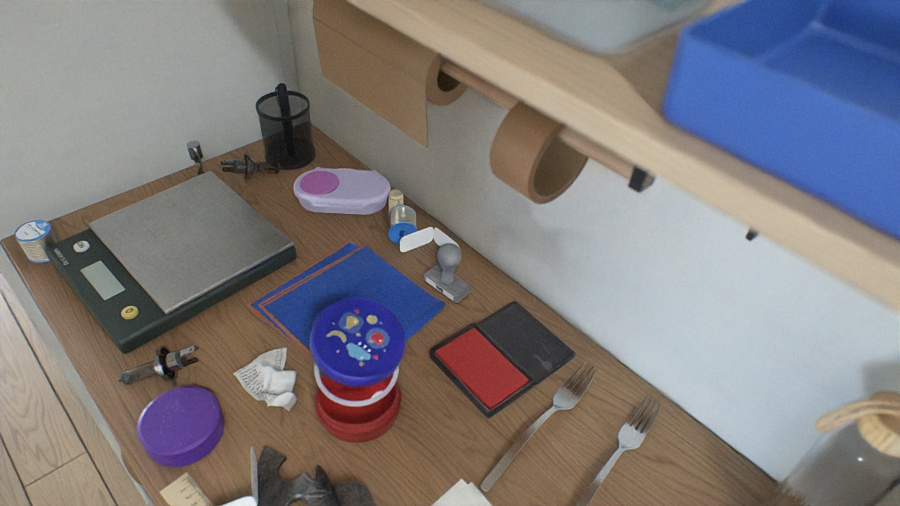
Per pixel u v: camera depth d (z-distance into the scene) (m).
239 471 0.653
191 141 0.956
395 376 0.659
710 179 0.320
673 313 0.682
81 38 0.832
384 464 0.667
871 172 0.276
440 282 0.838
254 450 0.671
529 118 0.551
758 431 0.666
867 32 0.415
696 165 0.322
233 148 1.085
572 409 0.727
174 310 0.765
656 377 0.747
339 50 0.720
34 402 1.688
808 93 0.281
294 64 1.077
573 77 0.380
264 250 0.835
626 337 0.756
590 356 0.783
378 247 0.905
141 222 0.862
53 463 1.569
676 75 0.326
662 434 0.709
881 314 0.511
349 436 0.667
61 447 1.600
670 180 0.338
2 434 1.618
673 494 0.659
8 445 1.597
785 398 0.620
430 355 0.762
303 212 0.952
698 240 0.614
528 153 0.546
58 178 0.911
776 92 0.291
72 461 1.575
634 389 0.751
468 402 0.727
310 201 0.927
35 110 0.842
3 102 0.811
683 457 0.690
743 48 0.380
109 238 0.836
